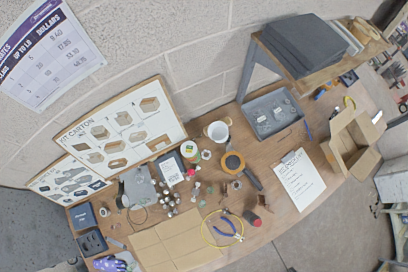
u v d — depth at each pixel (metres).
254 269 1.308
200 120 0.853
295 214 0.694
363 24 0.474
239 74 0.688
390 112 1.879
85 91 0.355
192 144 0.632
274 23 0.365
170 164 0.708
